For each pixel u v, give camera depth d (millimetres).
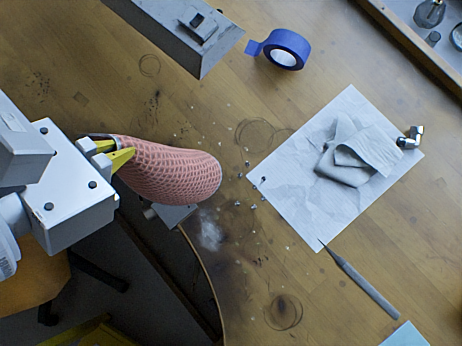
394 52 799
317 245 742
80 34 849
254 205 738
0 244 228
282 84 802
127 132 804
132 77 824
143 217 1014
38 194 257
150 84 819
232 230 757
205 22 619
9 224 249
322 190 759
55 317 1680
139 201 1022
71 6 862
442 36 882
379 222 743
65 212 255
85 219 272
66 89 829
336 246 740
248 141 785
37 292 1209
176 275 983
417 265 725
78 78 831
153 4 653
